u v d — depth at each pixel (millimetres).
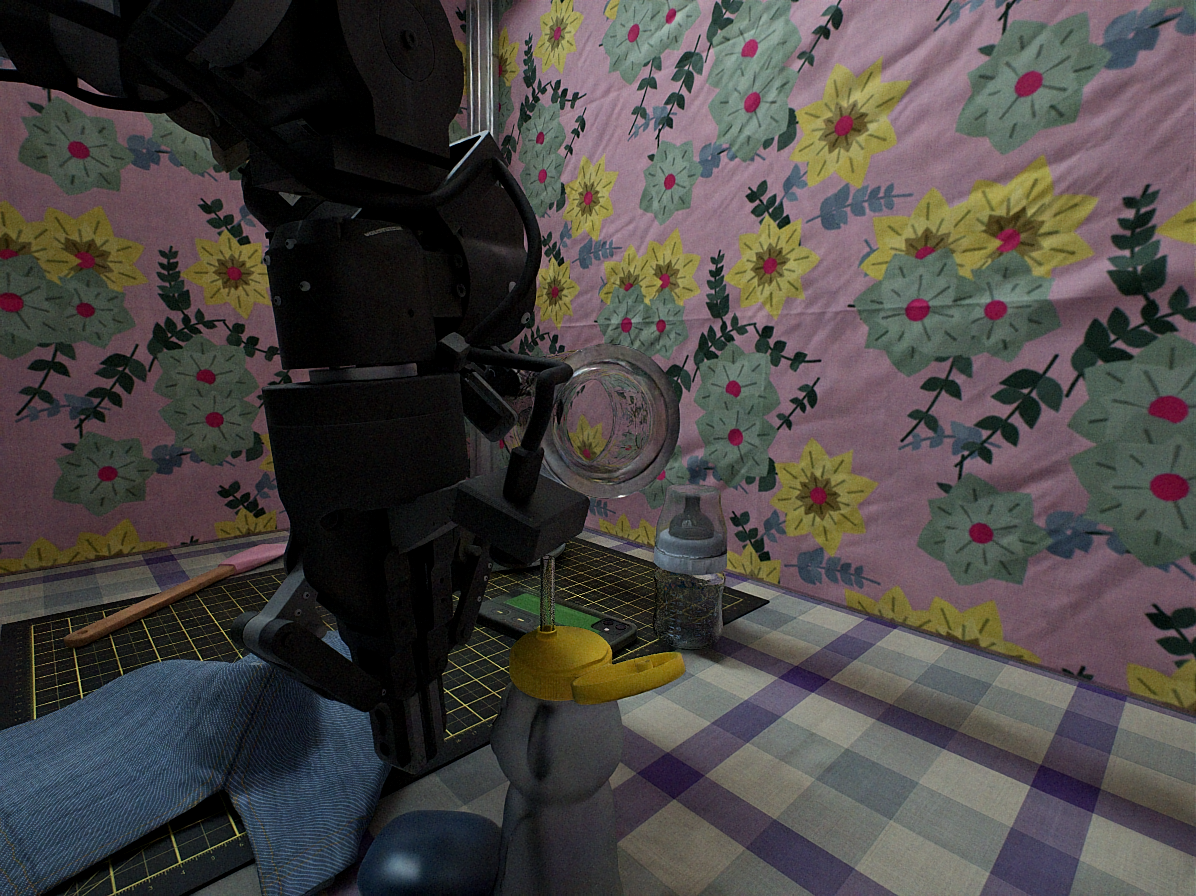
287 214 348
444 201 237
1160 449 444
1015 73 491
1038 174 485
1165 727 426
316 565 213
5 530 675
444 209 240
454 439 235
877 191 577
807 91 619
